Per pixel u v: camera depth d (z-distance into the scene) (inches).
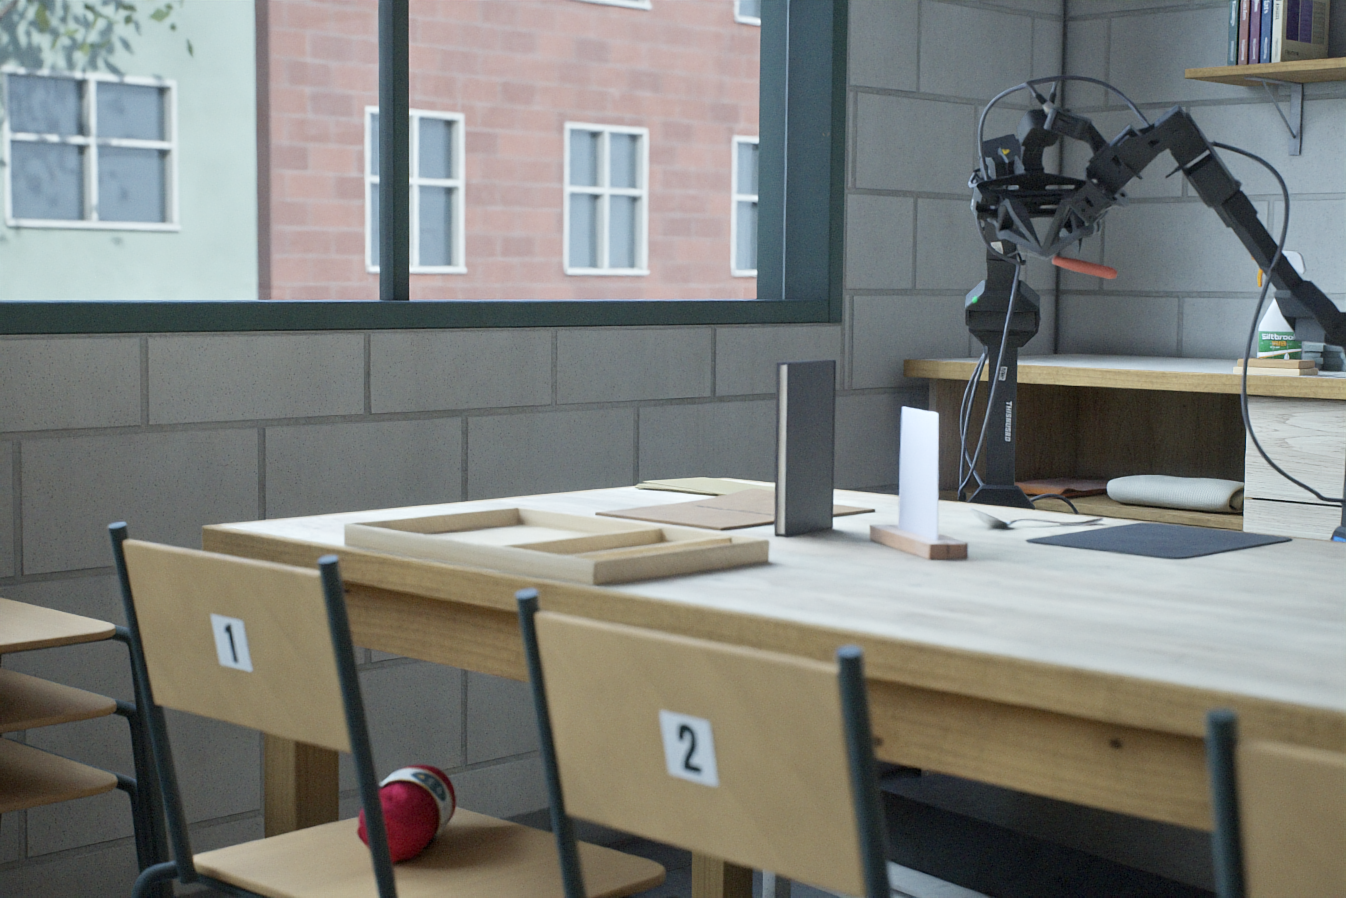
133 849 121.81
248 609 74.87
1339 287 167.19
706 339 153.69
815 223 163.97
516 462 141.11
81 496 117.82
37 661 116.56
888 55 166.56
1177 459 176.03
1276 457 146.37
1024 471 177.41
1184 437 175.44
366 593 91.18
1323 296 94.92
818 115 163.14
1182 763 63.14
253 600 74.50
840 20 162.08
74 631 95.55
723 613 73.05
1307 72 159.82
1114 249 181.49
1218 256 174.52
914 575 82.27
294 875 82.27
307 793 95.76
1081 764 65.68
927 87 170.50
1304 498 145.06
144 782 98.38
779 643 71.26
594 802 63.93
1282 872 47.03
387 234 137.64
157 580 78.56
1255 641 68.14
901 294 170.09
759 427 158.57
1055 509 160.93
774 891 119.97
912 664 67.27
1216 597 77.45
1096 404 181.29
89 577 118.57
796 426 93.94
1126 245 180.63
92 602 118.75
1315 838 46.18
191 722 124.05
